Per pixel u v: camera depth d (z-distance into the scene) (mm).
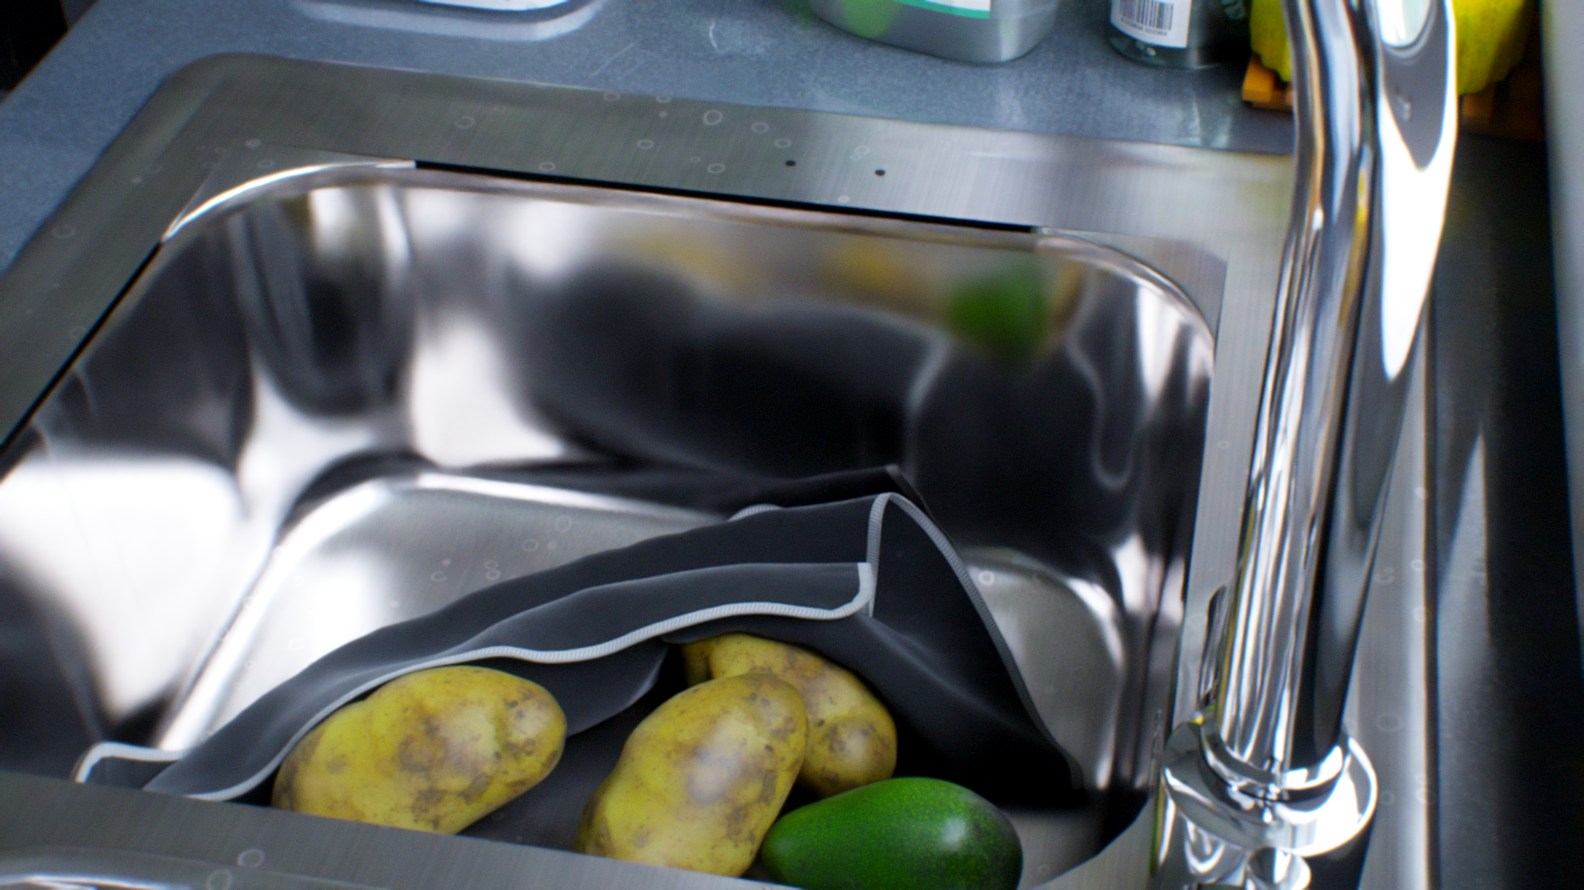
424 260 912
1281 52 890
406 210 899
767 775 792
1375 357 439
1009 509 921
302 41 964
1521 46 892
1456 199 858
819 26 969
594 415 938
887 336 886
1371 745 642
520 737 808
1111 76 933
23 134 908
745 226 871
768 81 935
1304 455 457
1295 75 417
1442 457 743
